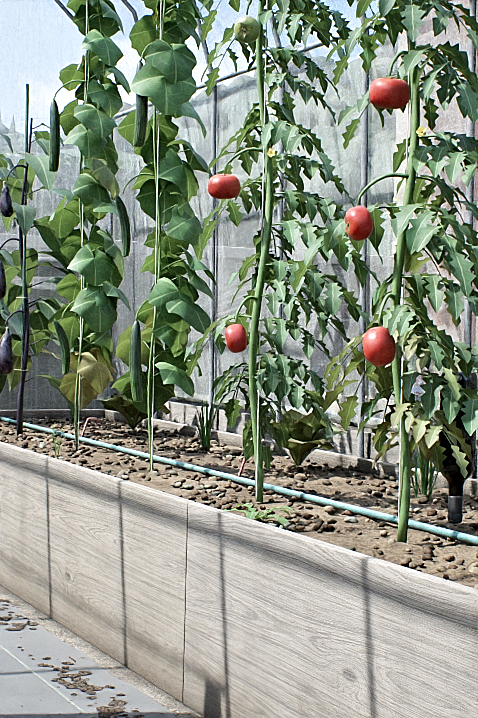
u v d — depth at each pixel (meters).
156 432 4.645
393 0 2.177
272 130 2.760
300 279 2.487
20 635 3.059
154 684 2.671
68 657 2.868
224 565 2.392
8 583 3.570
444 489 3.141
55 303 4.300
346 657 2.012
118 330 5.660
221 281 5.880
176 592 2.580
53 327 3.903
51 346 5.524
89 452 3.767
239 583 2.338
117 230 5.938
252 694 2.287
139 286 5.699
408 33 2.110
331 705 2.050
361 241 2.454
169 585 2.611
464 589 1.753
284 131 2.747
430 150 2.266
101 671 2.762
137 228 5.887
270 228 2.822
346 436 3.874
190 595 2.522
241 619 2.329
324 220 2.856
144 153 3.430
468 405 2.246
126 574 2.813
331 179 2.676
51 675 2.720
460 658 1.755
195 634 2.499
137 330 3.257
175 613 2.583
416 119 2.335
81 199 3.745
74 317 3.920
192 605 2.513
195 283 3.270
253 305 2.822
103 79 3.877
